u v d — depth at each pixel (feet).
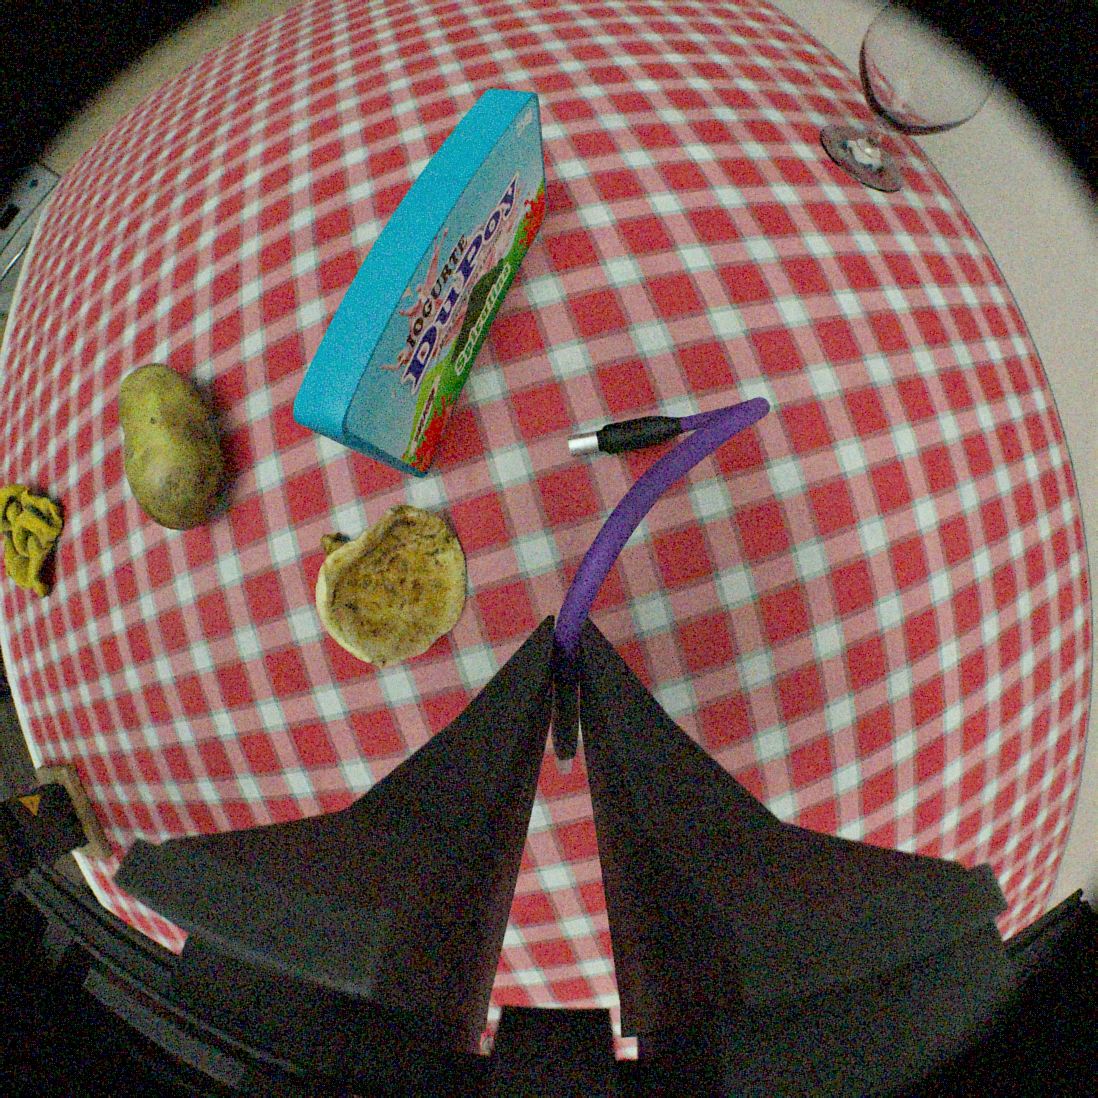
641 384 0.595
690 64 0.590
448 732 0.192
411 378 0.447
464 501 0.605
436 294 0.414
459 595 0.586
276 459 0.621
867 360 0.576
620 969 0.169
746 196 0.586
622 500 0.263
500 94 0.351
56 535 0.635
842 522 0.579
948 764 0.562
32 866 0.425
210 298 0.634
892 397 0.574
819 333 0.581
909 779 0.567
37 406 0.671
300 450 0.619
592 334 0.598
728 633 0.587
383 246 0.355
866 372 0.576
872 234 0.573
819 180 0.578
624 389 0.596
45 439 0.665
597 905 0.593
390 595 0.529
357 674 0.612
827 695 0.578
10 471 0.679
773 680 0.583
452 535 0.588
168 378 0.508
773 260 0.584
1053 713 0.543
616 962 0.179
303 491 0.618
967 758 0.559
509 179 0.425
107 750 0.647
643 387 0.594
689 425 0.487
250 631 0.622
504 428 0.603
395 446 0.478
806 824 0.577
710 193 0.589
